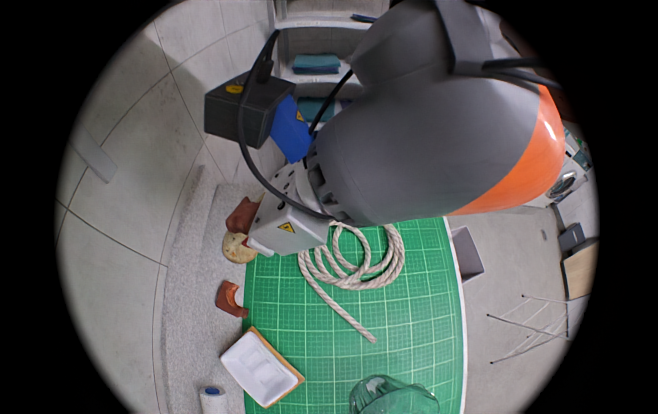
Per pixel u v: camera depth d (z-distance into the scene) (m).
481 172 0.071
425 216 0.123
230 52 0.391
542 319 0.987
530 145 0.051
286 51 0.914
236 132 0.100
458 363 0.272
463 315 0.321
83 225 0.099
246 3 0.342
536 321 0.993
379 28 0.057
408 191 0.104
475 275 1.055
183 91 0.260
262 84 0.111
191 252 0.333
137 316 0.176
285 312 0.324
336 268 0.353
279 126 0.123
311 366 0.282
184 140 0.306
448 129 0.068
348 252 0.379
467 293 1.183
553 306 1.024
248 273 0.353
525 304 1.092
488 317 1.083
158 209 0.253
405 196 0.108
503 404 0.668
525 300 1.109
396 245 0.370
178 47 0.189
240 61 0.473
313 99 1.242
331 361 0.287
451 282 0.352
